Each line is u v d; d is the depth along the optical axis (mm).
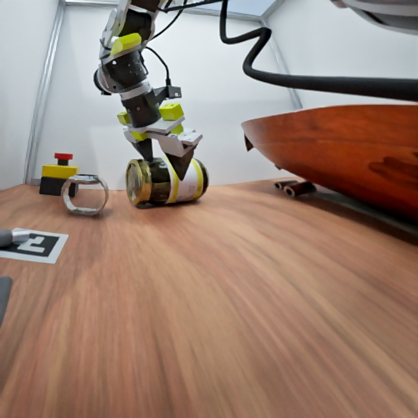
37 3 447
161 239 144
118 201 294
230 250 118
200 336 67
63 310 72
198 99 517
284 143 228
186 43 612
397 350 83
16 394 55
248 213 190
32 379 57
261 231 144
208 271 97
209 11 667
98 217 207
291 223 159
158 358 61
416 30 66
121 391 55
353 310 91
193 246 127
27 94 417
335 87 55
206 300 79
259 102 516
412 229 186
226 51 604
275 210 192
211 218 188
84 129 467
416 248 162
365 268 119
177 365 60
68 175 326
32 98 449
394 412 68
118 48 284
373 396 69
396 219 201
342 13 396
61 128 465
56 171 328
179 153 228
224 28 173
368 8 60
